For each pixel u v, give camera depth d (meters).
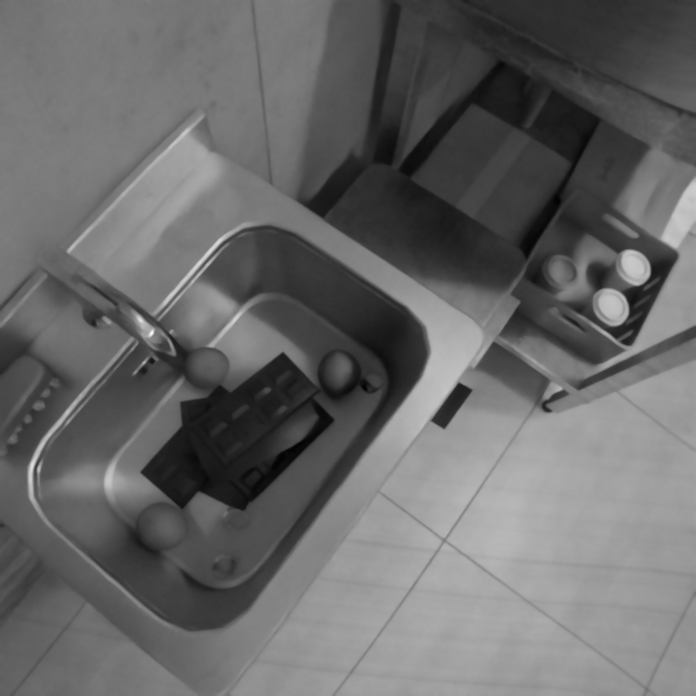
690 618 1.156
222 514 0.540
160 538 0.489
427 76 0.914
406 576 1.188
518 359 1.311
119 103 0.369
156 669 1.141
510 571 1.188
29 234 0.380
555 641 1.146
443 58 0.919
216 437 0.522
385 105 0.753
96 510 0.506
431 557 1.198
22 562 1.027
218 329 0.583
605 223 1.107
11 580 1.032
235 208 0.476
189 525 0.538
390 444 0.422
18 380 0.401
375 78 0.729
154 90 0.390
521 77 1.294
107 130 0.378
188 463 0.542
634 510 1.217
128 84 0.363
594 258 1.154
